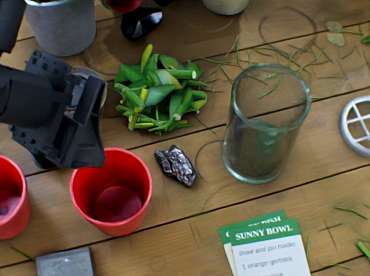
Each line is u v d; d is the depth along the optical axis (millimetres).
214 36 927
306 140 838
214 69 896
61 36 846
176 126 843
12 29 492
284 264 746
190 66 872
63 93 542
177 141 835
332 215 782
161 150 812
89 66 896
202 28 935
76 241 760
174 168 795
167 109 852
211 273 742
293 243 760
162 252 755
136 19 908
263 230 768
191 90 861
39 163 808
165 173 795
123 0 706
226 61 901
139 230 771
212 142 834
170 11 952
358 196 796
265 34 931
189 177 791
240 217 780
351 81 890
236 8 932
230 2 912
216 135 840
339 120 855
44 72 567
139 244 760
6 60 901
